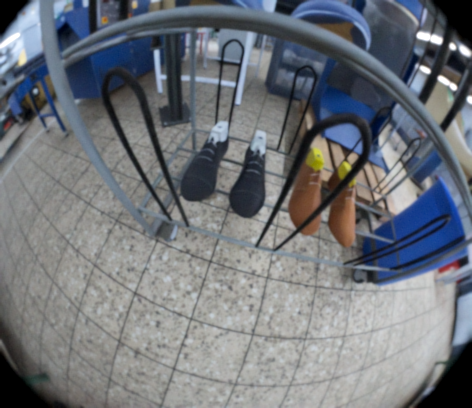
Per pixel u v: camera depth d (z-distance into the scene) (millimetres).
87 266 489
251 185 404
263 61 3161
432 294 456
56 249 470
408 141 681
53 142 876
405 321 404
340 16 53
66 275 426
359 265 364
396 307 485
